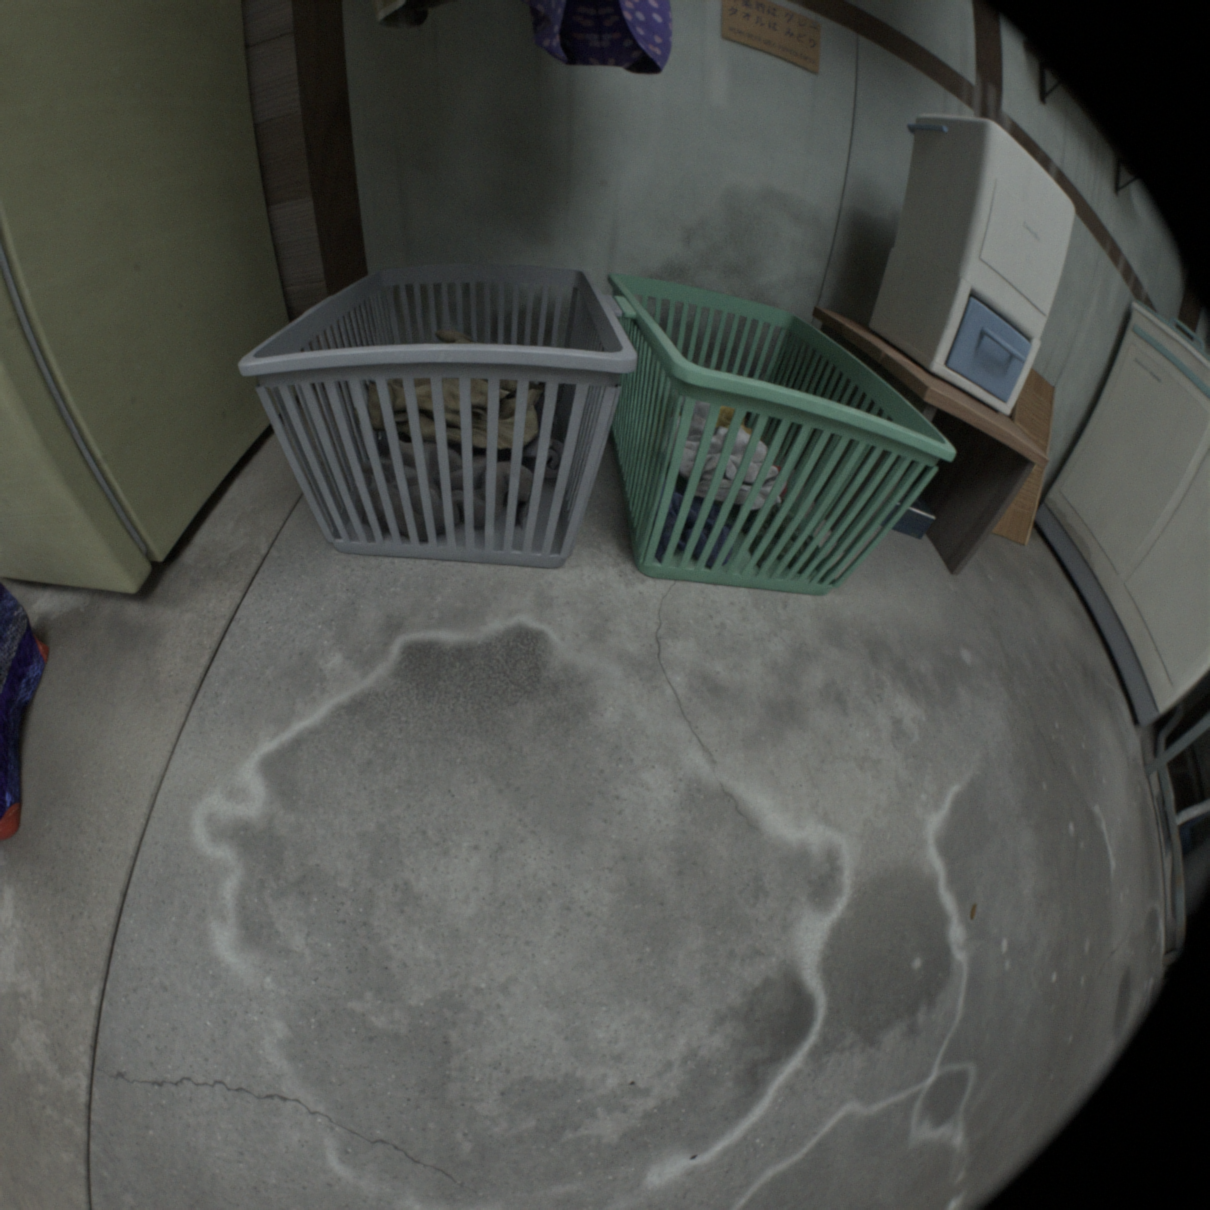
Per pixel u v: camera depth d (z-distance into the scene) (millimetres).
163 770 371
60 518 363
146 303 374
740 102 310
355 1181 134
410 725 405
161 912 278
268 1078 194
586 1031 229
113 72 130
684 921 278
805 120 288
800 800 329
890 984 186
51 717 397
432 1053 222
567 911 295
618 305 437
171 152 289
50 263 221
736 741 376
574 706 412
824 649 433
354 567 536
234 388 601
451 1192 131
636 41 198
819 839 301
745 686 413
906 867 257
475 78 371
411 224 597
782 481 358
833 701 390
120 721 401
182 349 463
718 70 274
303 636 473
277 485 659
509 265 582
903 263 313
